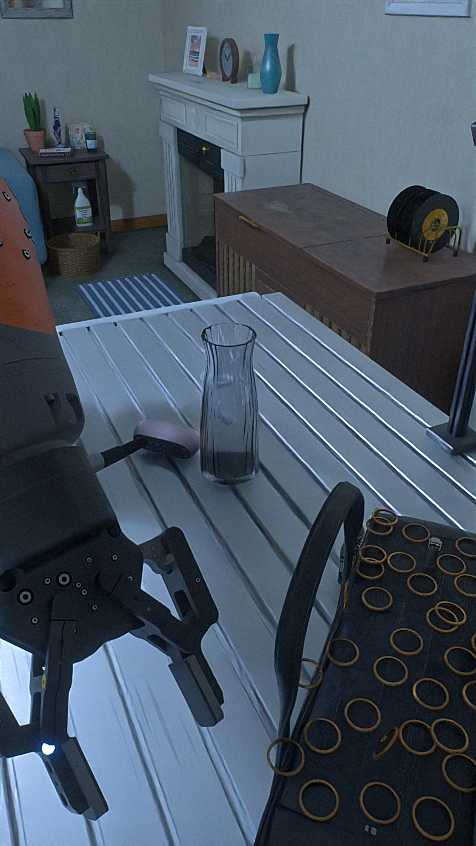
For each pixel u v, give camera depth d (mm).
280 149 2833
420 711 386
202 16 3525
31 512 321
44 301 369
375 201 2491
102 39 3994
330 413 1043
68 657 321
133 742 575
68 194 4351
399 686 400
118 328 1321
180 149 3464
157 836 512
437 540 504
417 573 475
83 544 350
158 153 4456
